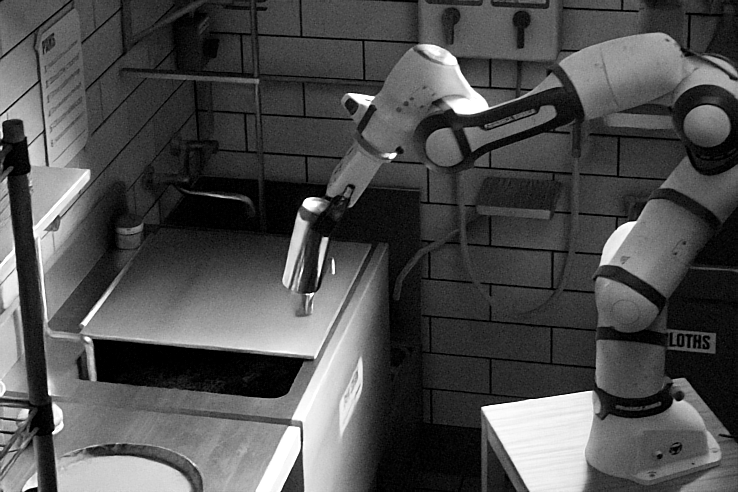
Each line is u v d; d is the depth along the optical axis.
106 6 3.731
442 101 2.775
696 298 3.858
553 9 3.954
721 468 2.917
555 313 4.324
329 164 4.333
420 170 4.281
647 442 2.882
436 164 2.720
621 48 2.699
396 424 4.146
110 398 3.173
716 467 2.920
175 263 3.652
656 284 2.746
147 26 3.988
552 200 4.152
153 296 3.516
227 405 3.139
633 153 4.140
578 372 4.363
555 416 3.083
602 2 4.036
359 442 3.565
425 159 2.727
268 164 4.372
